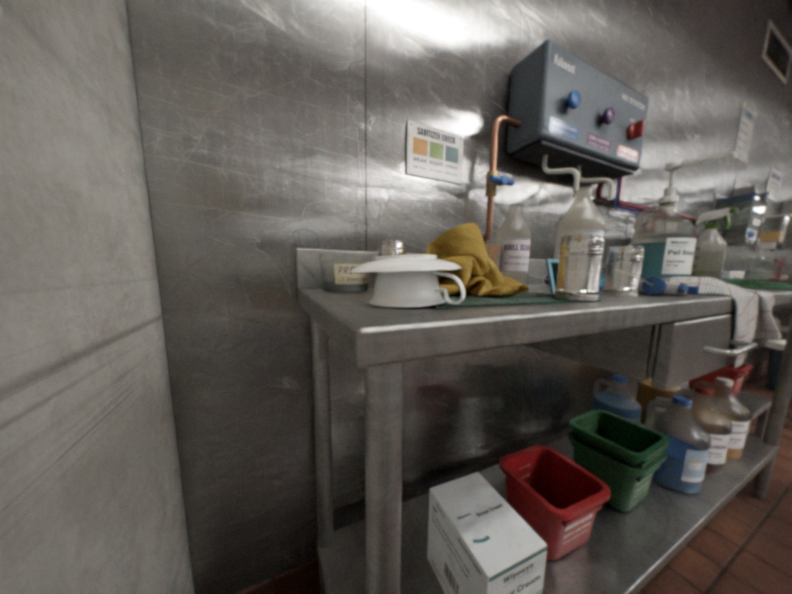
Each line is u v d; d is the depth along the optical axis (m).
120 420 0.366
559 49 0.716
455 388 0.888
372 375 0.255
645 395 1.244
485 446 0.991
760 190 1.872
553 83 0.724
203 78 0.506
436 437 0.881
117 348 0.368
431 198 0.752
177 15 0.479
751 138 1.678
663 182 1.288
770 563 0.894
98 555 0.307
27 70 0.249
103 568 0.314
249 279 0.584
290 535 0.707
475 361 0.911
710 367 0.564
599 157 0.863
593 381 1.257
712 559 0.904
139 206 0.458
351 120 0.632
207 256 0.546
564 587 0.601
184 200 0.519
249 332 0.599
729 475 0.945
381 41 0.637
